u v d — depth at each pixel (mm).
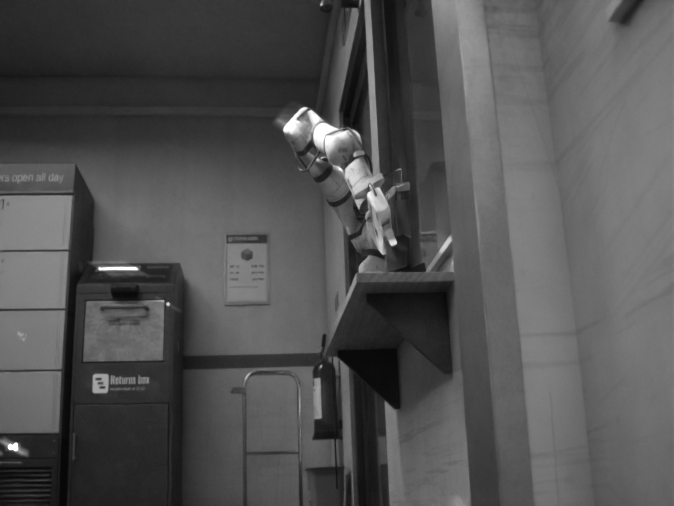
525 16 1211
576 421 1034
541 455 1012
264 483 4561
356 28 3440
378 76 2904
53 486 3841
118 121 5062
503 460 1000
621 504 926
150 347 4128
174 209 4953
